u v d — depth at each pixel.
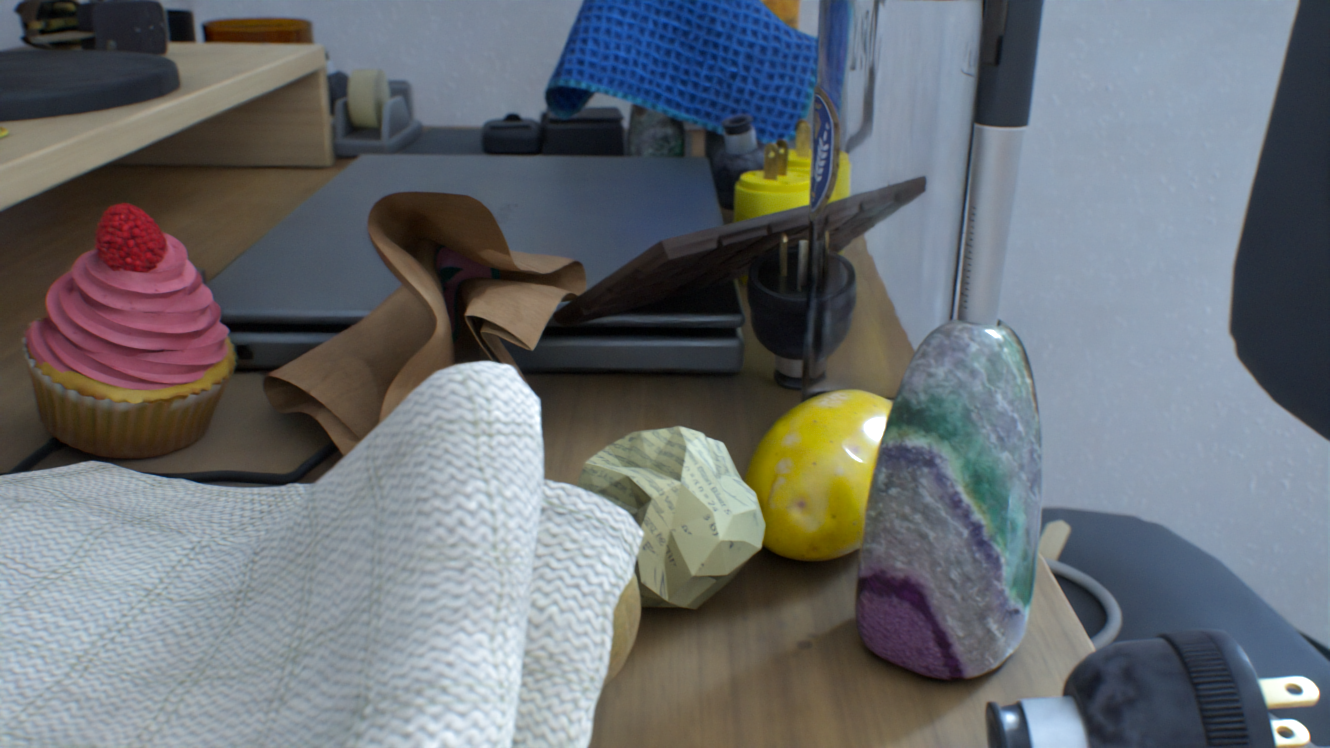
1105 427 1.153
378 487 0.230
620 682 0.290
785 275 0.449
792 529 0.330
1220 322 1.115
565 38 1.035
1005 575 0.281
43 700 0.229
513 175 0.711
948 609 0.279
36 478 0.344
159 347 0.387
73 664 0.240
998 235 0.269
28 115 0.536
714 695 0.286
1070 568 0.798
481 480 0.219
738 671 0.295
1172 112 1.048
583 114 0.901
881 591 0.288
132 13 0.742
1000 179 0.264
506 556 0.214
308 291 0.491
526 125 0.887
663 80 0.760
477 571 0.209
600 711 0.280
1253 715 0.224
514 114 0.903
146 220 0.383
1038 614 0.320
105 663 0.241
